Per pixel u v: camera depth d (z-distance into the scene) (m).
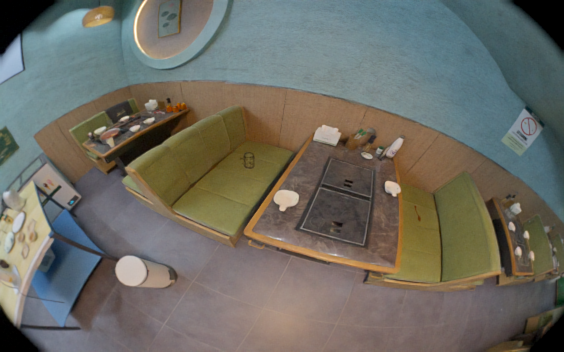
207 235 1.344
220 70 1.357
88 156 1.599
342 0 0.481
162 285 0.944
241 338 0.777
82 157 1.598
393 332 0.790
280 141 1.812
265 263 1.320
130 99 1.888
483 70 0.476
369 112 1.227
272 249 1.425
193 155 1.224
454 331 0.591
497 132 0.771
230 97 1.519
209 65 1.324
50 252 0.613
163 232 1.388
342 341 0.778
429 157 1.309
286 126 1.629
